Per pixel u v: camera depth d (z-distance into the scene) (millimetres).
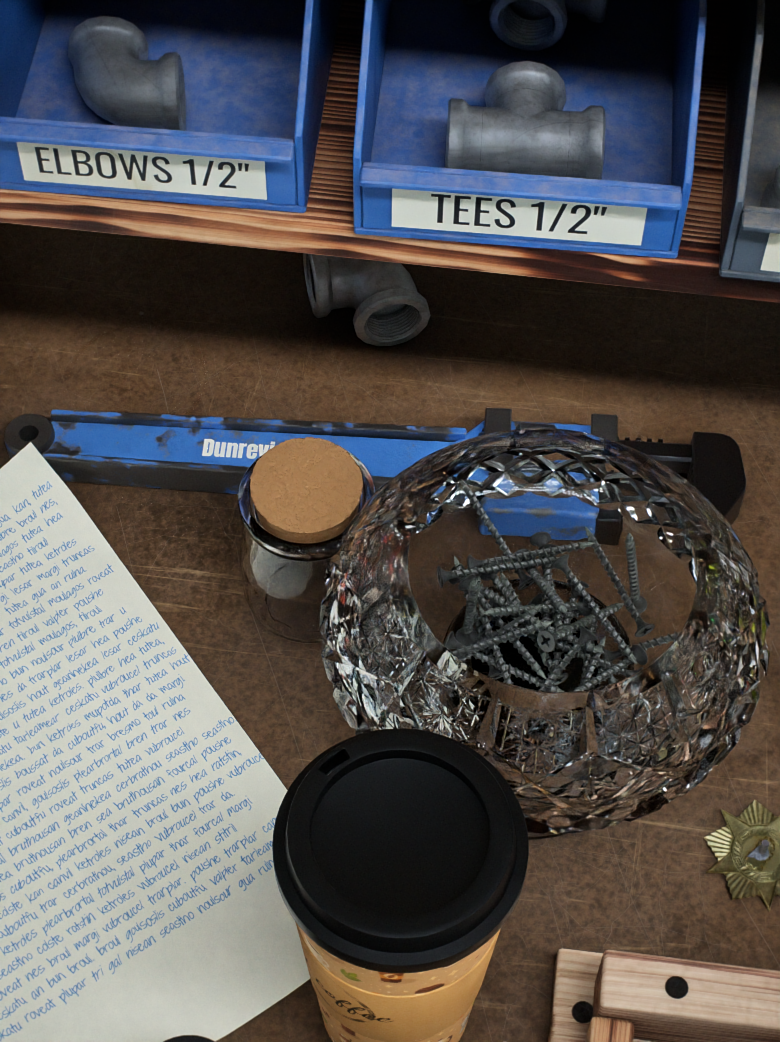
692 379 908
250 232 708
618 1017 697
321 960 629
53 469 863
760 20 653
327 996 663
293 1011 737
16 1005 736
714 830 780
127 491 869
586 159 685
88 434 869
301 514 763
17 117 722
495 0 729
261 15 755
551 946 752
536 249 696
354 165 666
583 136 684
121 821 779
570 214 676
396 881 602
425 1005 640
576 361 913
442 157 713
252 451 863
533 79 698
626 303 933
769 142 719
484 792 611
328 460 776
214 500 867
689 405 899
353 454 862
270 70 738
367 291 897
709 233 699
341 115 730
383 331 914
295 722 806
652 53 745
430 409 896
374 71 692
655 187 663
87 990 739
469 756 618
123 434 868
